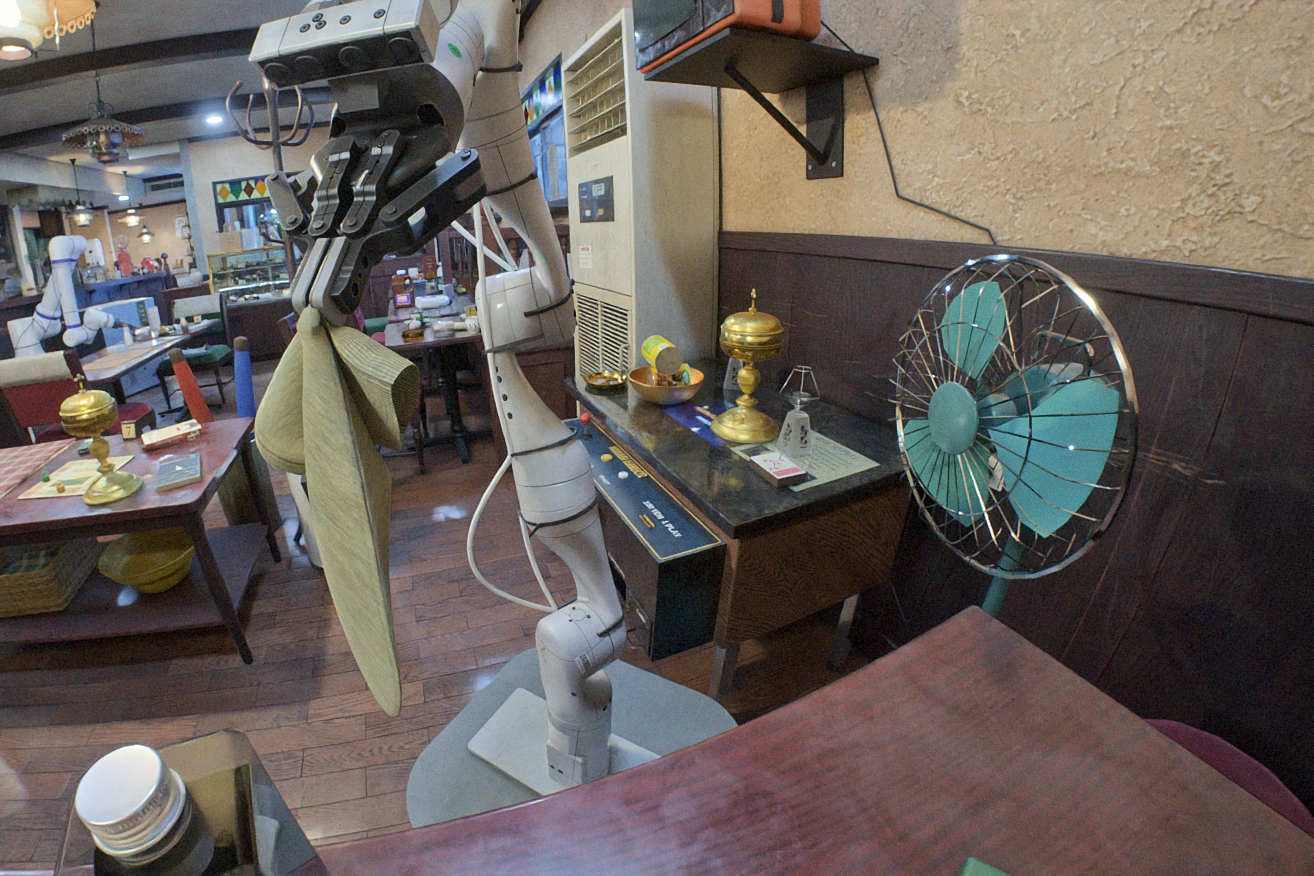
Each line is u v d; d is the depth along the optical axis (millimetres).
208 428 1496
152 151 5099
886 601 1061
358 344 212
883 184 957
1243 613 396
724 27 806
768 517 768
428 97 247
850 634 1055
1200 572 454
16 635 1042
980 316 432
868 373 1076
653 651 873
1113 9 468
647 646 880
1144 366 528
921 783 209
